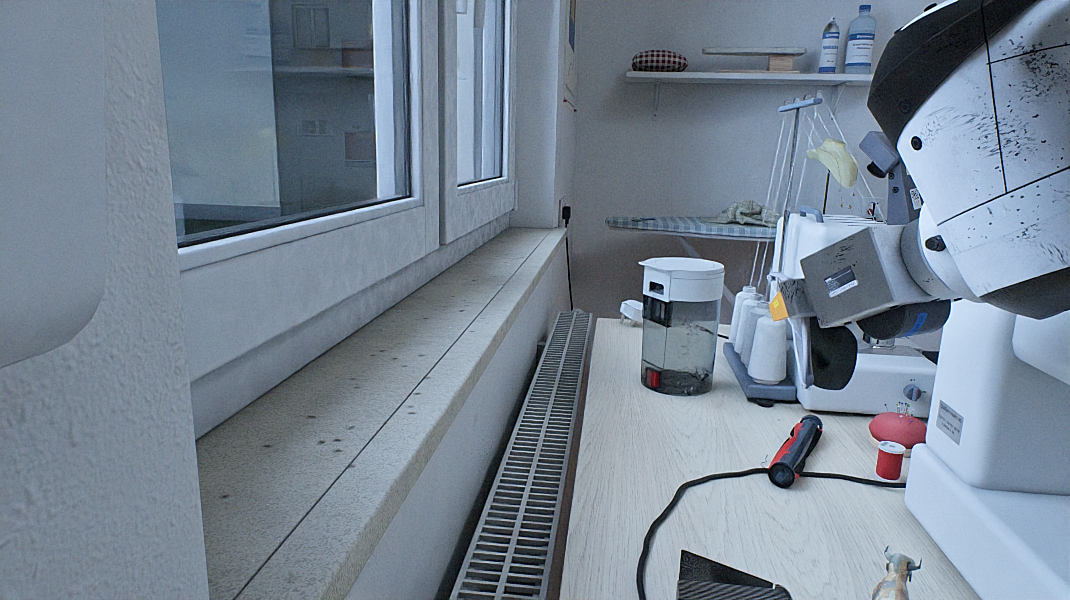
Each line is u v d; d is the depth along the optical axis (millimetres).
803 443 866
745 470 825
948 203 362
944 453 681
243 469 444
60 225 144
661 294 1081
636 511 736
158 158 252
